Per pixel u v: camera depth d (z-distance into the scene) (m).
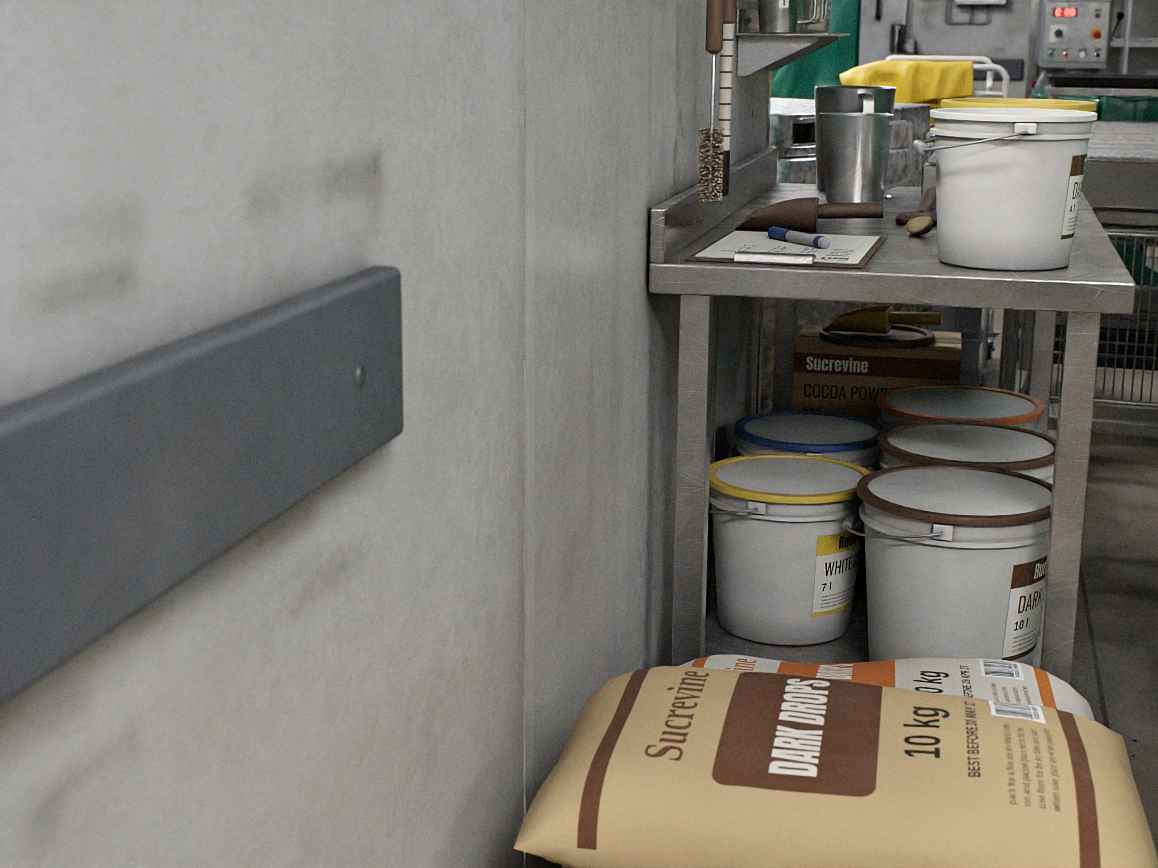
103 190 0.805
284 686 1.063
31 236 0.746
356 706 1.195
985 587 2.219
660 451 2.334
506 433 1.542
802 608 2.443
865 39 10.227
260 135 0.976
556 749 1.822
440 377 1.338
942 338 3.123
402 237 1.229
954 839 1.314
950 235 2.127
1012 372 3.773
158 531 0.828
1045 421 3.183
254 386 0.929
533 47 1.542
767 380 3.576
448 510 1.381
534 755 1.725
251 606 1.005
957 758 1.399
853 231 2.493
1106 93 4.923
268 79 0.982
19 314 0.740
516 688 1.636
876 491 2.314
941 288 2.064
